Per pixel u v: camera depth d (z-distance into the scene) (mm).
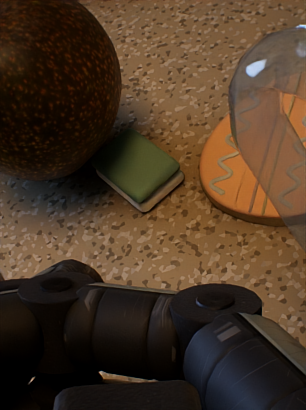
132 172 303
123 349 138
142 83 354
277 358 115
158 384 71
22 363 146
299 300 261
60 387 154
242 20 360
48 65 258
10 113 258
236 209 284
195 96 338
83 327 141
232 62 344
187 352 130
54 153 275
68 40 263
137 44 372
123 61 368
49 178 297
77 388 71
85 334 140
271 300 264
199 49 356
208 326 129
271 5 360
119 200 314
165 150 323
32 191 332
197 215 297
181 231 294
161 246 293
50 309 143
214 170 298
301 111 303
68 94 262
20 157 273
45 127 264
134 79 357
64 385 155
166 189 303
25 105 258
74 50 264
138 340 136
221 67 344
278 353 117
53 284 150
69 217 316
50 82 258
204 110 331
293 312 259
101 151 316
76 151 280
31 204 328
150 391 70
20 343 143
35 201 328
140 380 261
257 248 279
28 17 260
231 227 288
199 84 342
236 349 120
